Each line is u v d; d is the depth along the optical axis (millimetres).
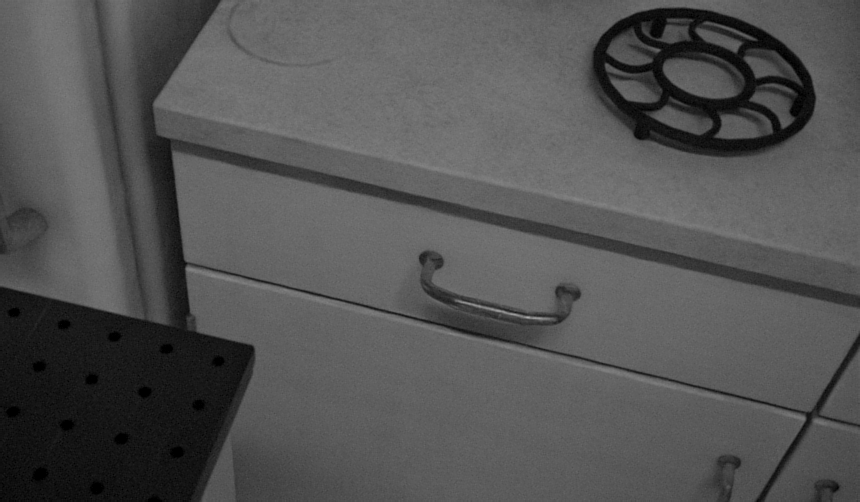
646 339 742
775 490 829
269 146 678
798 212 655
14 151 689
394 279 762
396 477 950
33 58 626
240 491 1038
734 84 738
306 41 734
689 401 778
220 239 778
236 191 737
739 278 680
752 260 647
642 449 833
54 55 625
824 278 643
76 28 626
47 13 604
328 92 698
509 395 825
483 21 766
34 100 651
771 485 830
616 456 848
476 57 736
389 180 673
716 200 656
